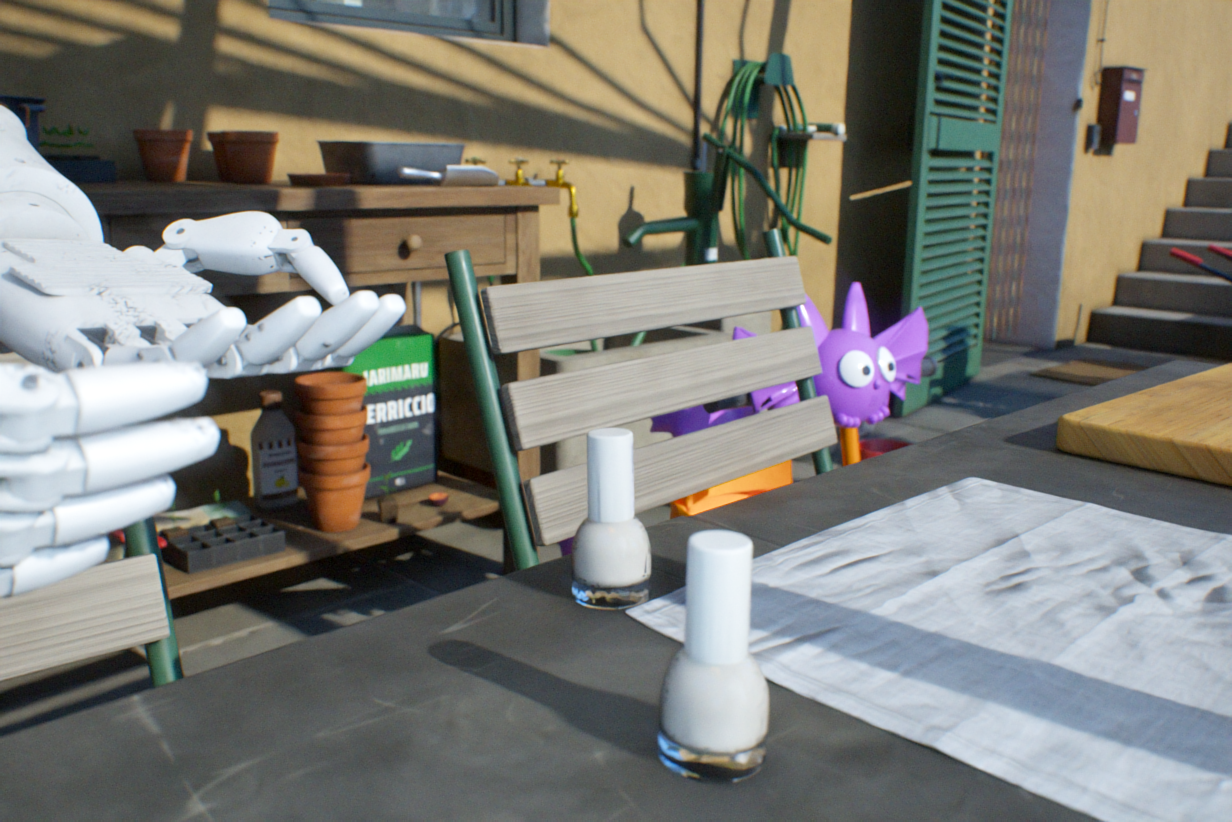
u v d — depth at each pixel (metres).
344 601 2.322
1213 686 0.355
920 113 3.801
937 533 0.496
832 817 0.282
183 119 2.313
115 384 0.238
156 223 1.749
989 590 0.431
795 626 0.394
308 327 0.358
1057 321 5.587
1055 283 5.561
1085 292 5.755
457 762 0.304
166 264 0.450
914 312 1.749
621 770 0.302
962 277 4.497
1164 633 0.393
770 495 0.551
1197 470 0.589
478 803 0.285
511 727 0.323
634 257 3.335
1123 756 0.311
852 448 1.636
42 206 0.441
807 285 3.993
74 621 0.586
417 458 2.504
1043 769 0.304
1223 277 4.854
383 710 0.332
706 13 3.379
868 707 0.337
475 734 0.319
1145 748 0.316
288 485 2.369
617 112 3.185
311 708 0.332
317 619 2.227
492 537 2.719
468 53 2.790
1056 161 5.469
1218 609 0.416
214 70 2.341
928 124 3.826
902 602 0.416
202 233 0.462
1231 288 5.616
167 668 0.626
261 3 2.387
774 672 0.357
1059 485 0.577
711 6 3.389
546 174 3.038
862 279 4.242
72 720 0.323
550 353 2.880
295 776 0.296
